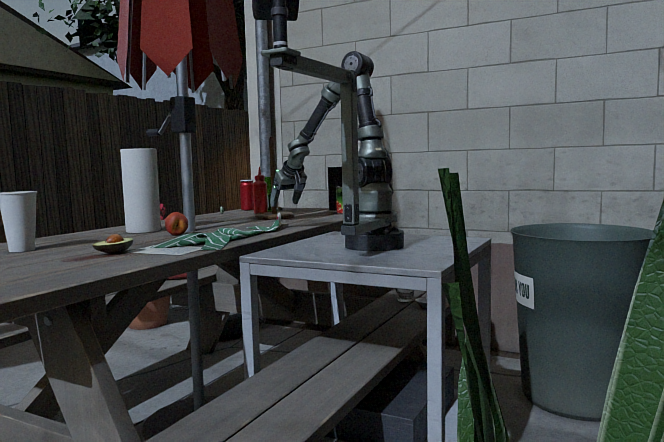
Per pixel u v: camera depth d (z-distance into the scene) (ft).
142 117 21.668
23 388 7.849
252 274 4.679
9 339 5.785
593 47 7.851
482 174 8.788
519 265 6.841
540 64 8.205
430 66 8.991
